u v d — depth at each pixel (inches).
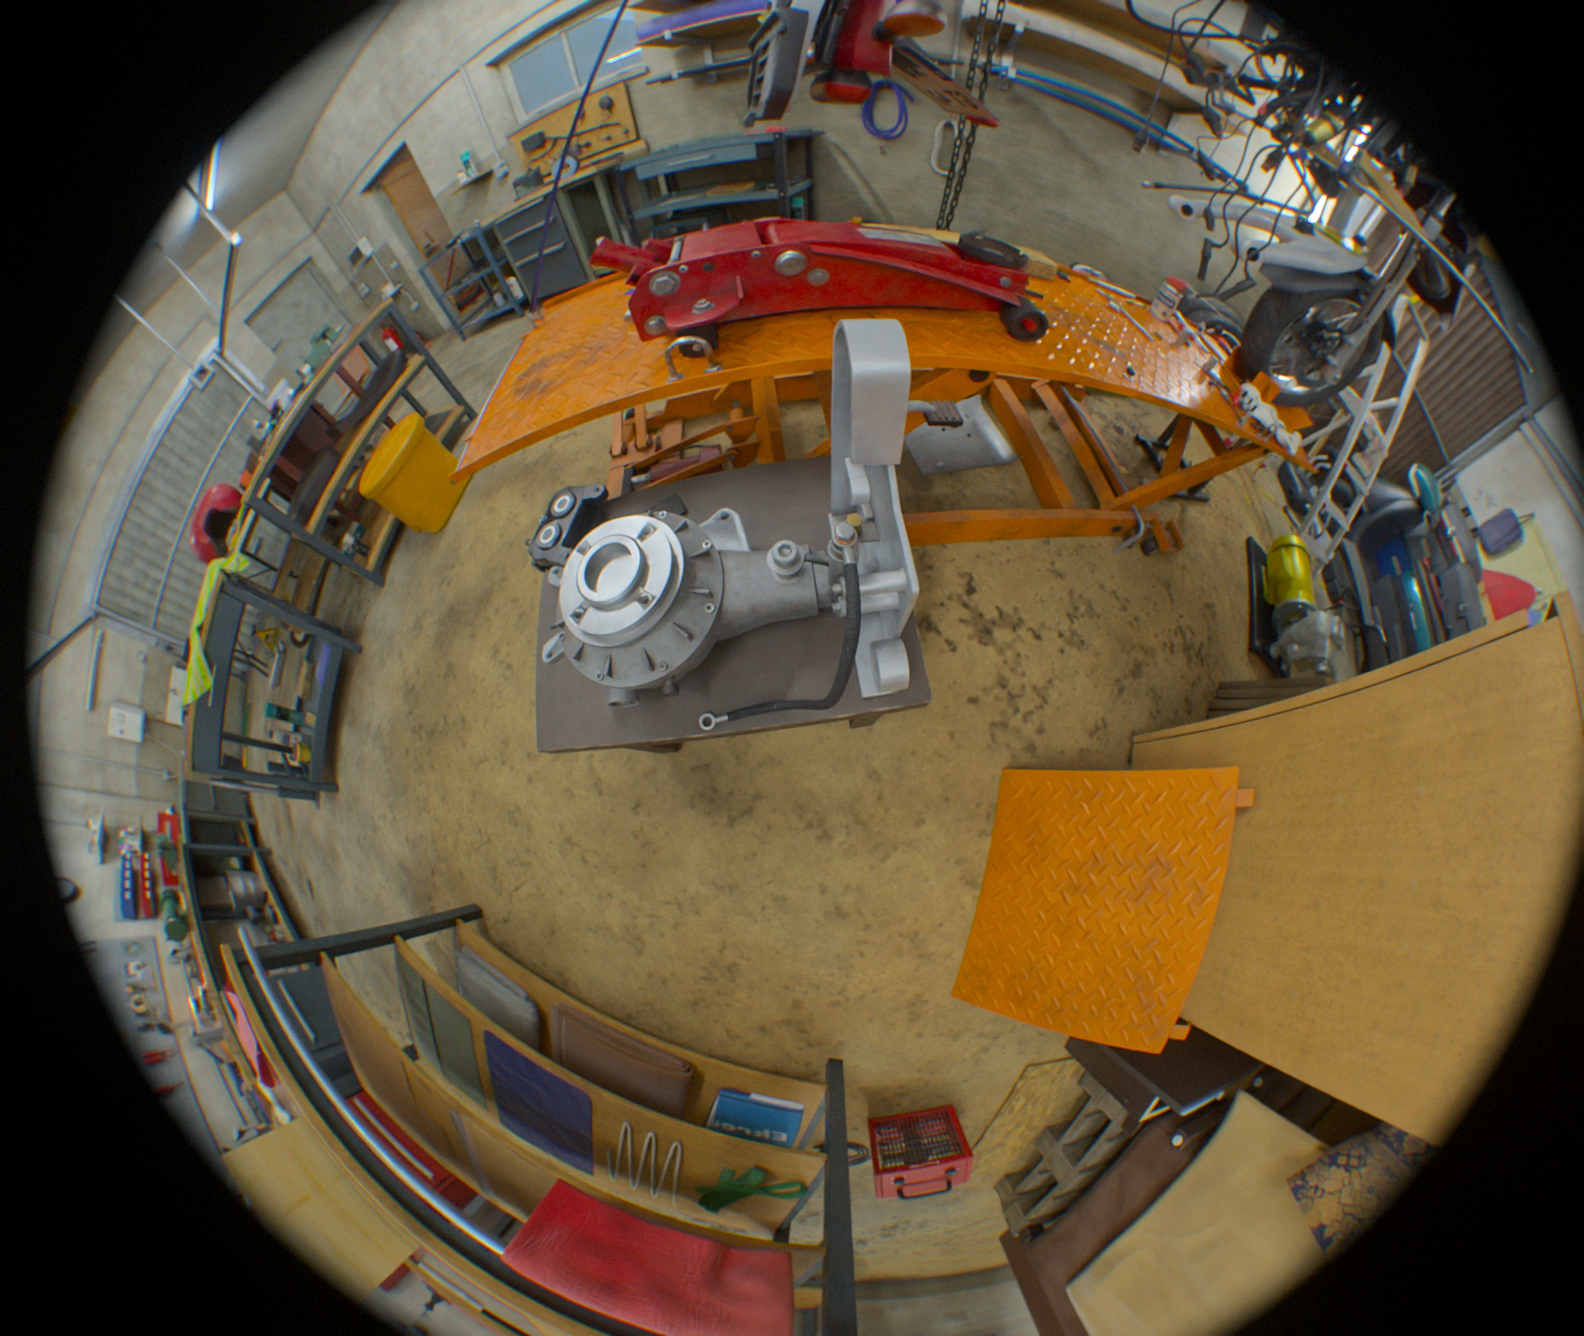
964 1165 13.88
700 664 19.14
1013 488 40.55
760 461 34.47
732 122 24.88
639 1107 14.08
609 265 13.03
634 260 13.31
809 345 18.17
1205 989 12.10
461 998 15.41
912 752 34.08
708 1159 12.35
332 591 42.11
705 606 15.45
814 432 42.62
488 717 35.29
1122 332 20.61
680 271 13.53
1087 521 35.36
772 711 18.10
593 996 27.88
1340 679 32.91
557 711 18.68
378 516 39.36
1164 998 13.98
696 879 31.63
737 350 18.23
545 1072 14.02
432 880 30.05
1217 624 36.32
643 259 13.51
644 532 14.63
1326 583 37.47
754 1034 27.37
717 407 42.60
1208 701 33.76
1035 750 33.74
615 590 13.45
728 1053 26.61
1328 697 10.05
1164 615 36.69
